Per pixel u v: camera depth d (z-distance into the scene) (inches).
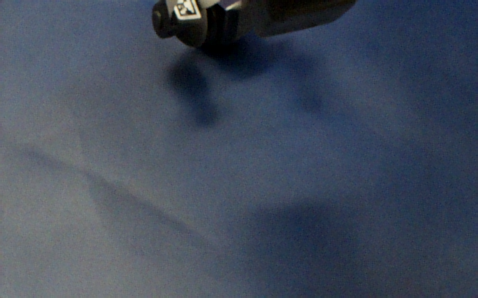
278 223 27.67
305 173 28.55
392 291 26.46
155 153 29.05
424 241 27.27
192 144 29.20
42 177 28.72
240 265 26.97
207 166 28.76
